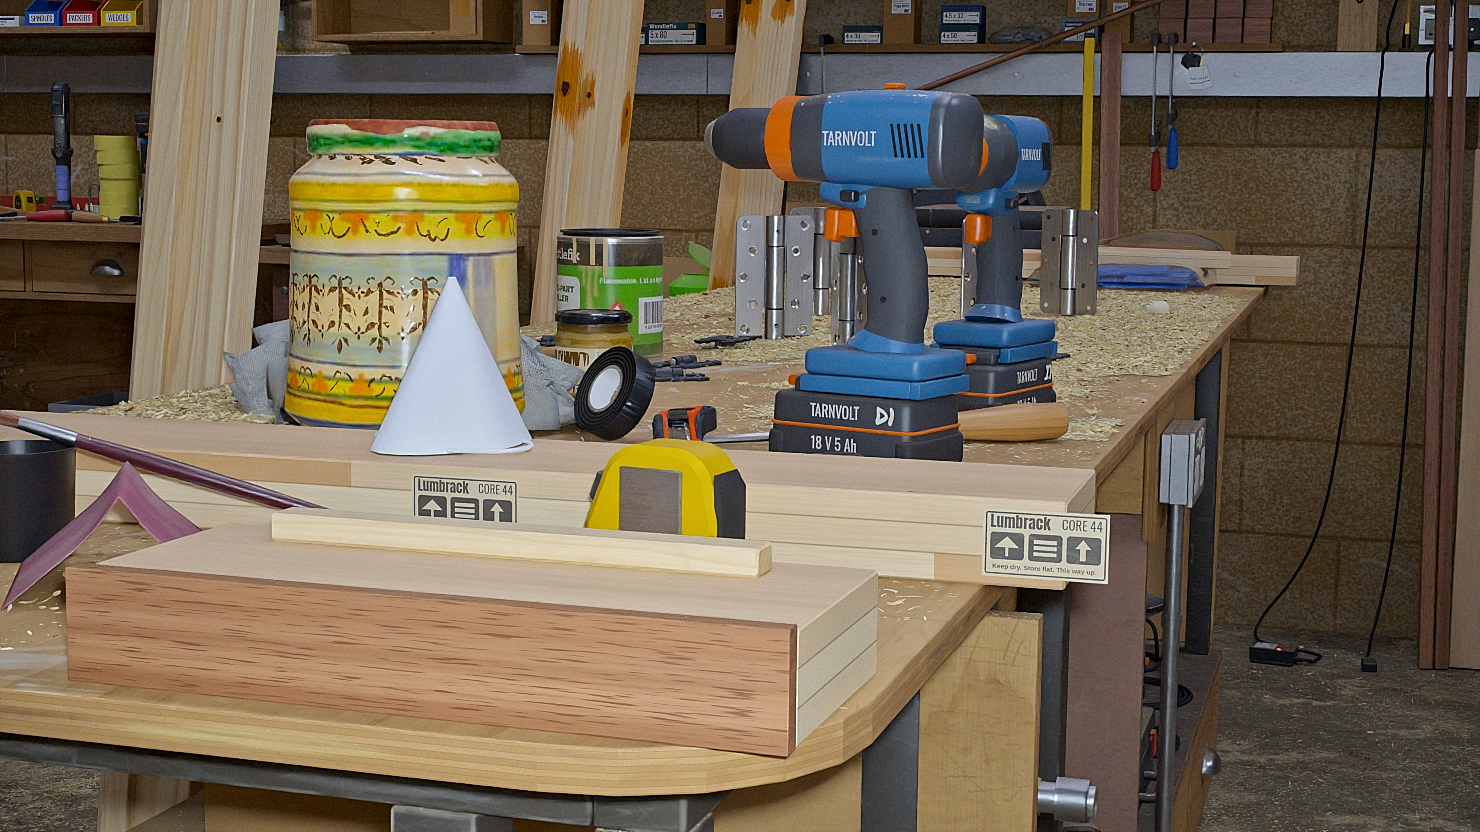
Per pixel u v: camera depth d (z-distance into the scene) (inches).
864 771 50.44
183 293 73.53
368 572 32.59
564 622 29.73
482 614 30.13
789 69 135.25
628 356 59.66
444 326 45.83
